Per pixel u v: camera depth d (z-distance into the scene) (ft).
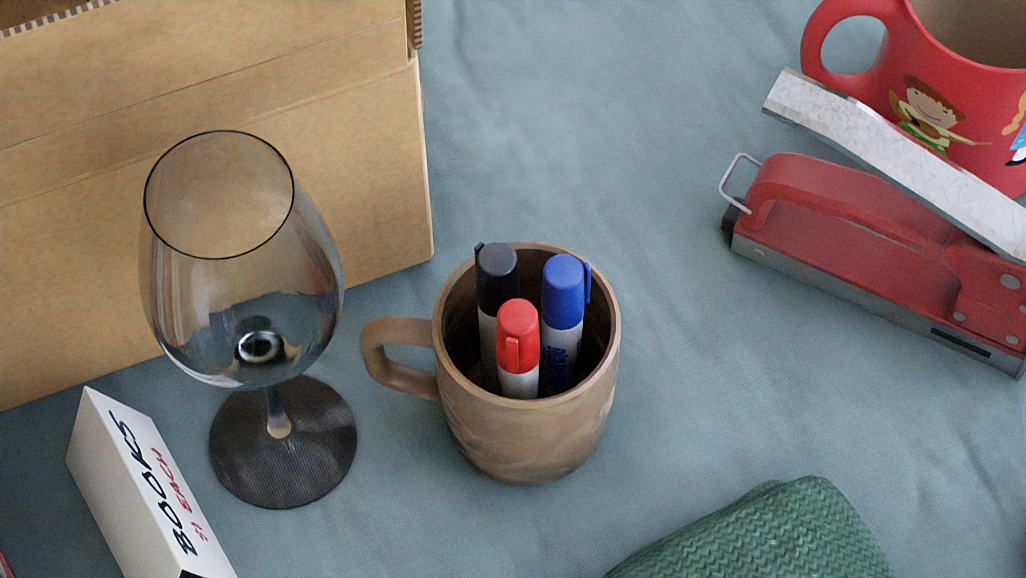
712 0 3.566
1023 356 3.144
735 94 3.473
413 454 3.167
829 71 3.331
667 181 3.393
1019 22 3.337
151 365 3.247
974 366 3.223
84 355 3.161
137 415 3.149
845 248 3.238
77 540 3.109
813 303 3.280
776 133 3.434
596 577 3.067
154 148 2.761
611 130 3.442
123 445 2.997
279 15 2.589
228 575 3.041
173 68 2.603
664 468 3.149
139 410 3.210
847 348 3.241
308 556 3.090
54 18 2.416
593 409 2.953
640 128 3.443
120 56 2.532
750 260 3.320
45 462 3.171
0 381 3.130
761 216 3.215
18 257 2.868
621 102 3.469
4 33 2.407
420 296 3.298
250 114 2.780
